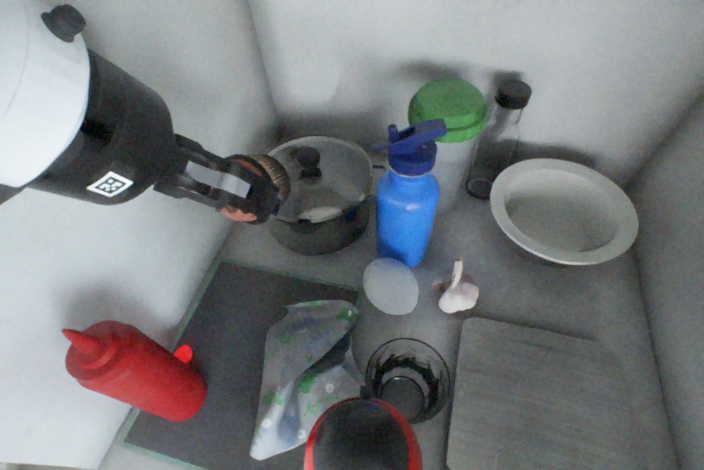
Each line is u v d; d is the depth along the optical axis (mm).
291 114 648
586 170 518
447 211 581
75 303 339
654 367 437
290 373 391
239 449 406
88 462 393
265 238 569
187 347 459
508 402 404
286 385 384
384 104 583
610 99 487
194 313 500
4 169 150
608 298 487
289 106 635
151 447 412
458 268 454
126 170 192
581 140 544
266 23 526
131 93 188
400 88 553
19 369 303
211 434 416
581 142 546
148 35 359
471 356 434
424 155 381
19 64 136
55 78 147
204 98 457
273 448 386
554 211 547
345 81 568
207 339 479
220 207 263
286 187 347
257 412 403
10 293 284
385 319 486
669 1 395
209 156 251
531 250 448
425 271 523
